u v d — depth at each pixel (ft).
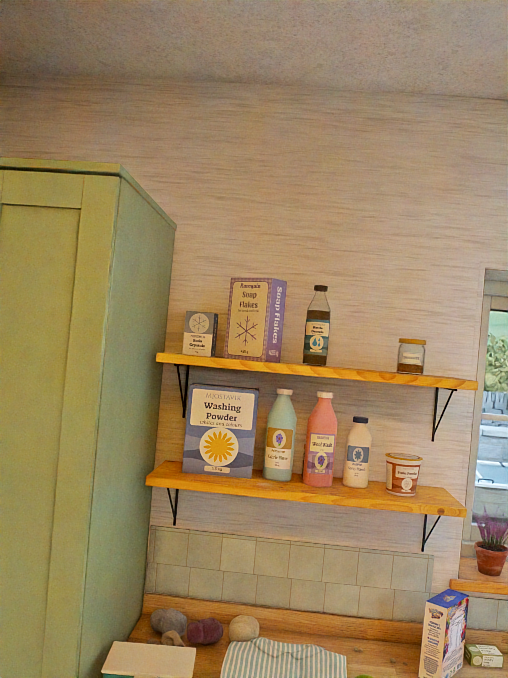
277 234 5.766
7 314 3.980
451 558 5.611
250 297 5.198
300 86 5.770
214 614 5.674
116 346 4.207
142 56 5.414
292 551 5.675
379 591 5.613
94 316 3.913
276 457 5.281
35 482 3.947
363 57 5.090
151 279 5.042
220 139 5.819
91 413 3.903
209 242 5.812
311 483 5.186
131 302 4.492
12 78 5.977
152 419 5.536
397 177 5.699
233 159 5.808
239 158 5.804
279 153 5.779
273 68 5.440
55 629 3.894
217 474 5.285
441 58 4.976
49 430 3.947
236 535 5.713
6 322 3.979
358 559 5.632
